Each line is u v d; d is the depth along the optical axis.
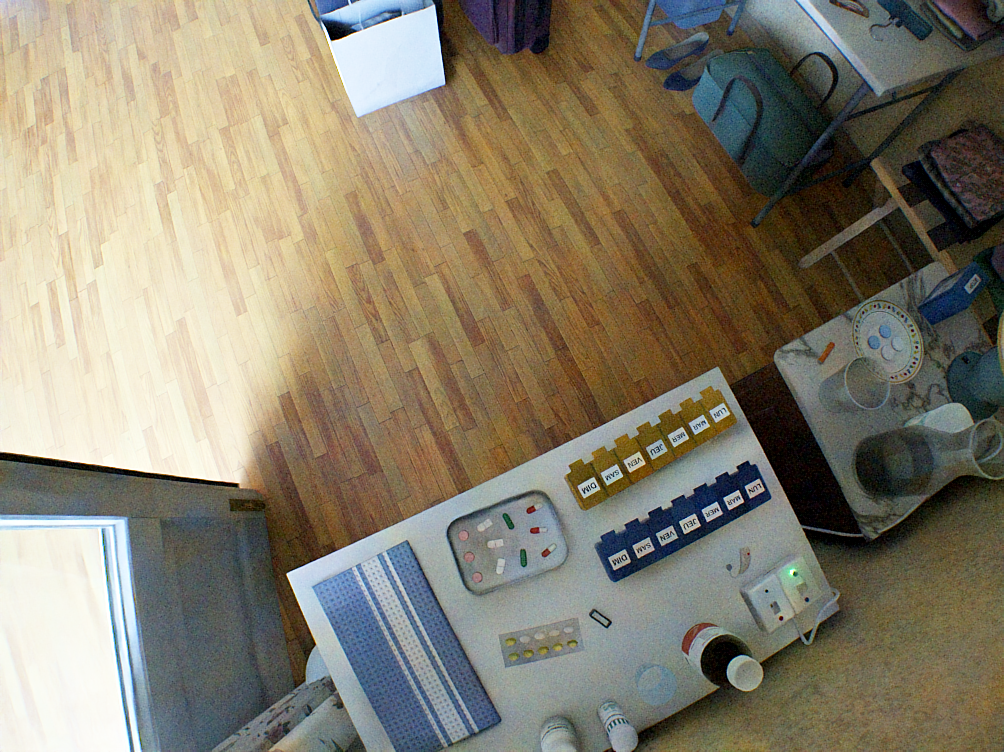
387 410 1.474
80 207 1.626
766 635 0.605
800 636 0.596
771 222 1.634
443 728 0.571
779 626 0.580
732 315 1.554
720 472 0.653
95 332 1.517
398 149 1.674
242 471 1.426
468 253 1.588
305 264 1.575
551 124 1.705
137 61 1.787
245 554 1.234
